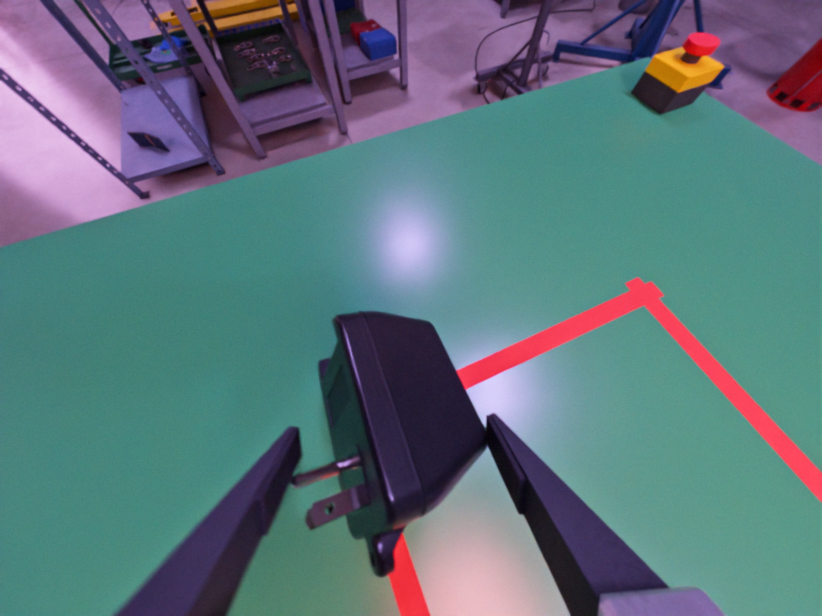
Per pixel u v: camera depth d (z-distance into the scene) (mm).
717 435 246
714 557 210
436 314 301
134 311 308
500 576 208
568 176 389
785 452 239
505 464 95
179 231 357
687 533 217
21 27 2504
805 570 206
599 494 229
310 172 401
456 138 429
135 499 232
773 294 305
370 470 93
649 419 253
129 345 291
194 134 1410
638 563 59
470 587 205
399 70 2090
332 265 331
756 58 2086
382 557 92
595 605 55
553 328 292
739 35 2240
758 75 1987
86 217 1496
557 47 2037
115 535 222
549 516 71
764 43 2180
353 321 123
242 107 1578
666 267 322
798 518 220
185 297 315
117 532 223
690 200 367
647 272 320
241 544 72
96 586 209
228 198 381
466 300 308
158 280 325
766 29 2276
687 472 234
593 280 316
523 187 382
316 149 1710
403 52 1782
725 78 1977
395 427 99
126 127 1634
